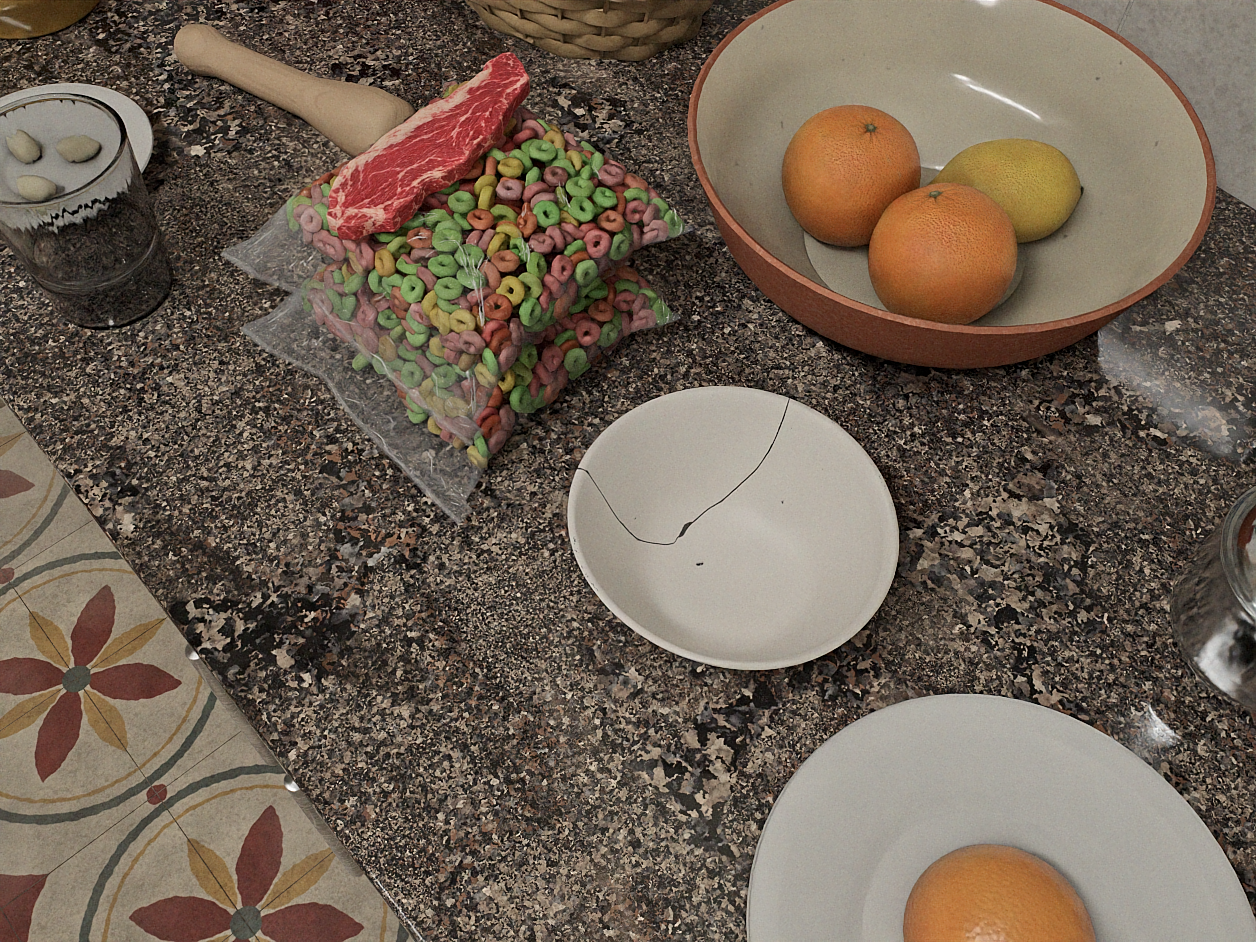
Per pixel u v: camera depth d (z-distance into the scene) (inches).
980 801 19.34
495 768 19.86
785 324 25.29
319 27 30.59
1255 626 18.35
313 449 23.36
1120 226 25.24
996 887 17.32
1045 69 26.73
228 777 56.05
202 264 26.02
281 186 27.38
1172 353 24.98
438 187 21.32
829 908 18.25
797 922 17.99
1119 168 25.76
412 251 21.22
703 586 21.38
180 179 27.47
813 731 20.29
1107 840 18.91
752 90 26.35
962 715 19.74
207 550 22.08
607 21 28.44
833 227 24.99
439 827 19.31
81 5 30.32
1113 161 25.91
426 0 31.27
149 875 53.53
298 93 27.45
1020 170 24.60
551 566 21.99
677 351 24.84
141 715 57.69
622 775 19.82
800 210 25.19
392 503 22.70
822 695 20.65
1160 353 24.98
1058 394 24.35
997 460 23.43
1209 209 22.56
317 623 21.29
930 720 19.69
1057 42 26.33
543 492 22.88
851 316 21.56
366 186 20.89
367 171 21.17
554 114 28.87
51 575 61.84
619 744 20.12
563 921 18.53
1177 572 22.09
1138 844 18.78
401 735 20.16
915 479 23.15
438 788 19.66
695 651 18.50
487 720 20.32
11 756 56.48
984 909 17.13
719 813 19.49
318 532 22.33
